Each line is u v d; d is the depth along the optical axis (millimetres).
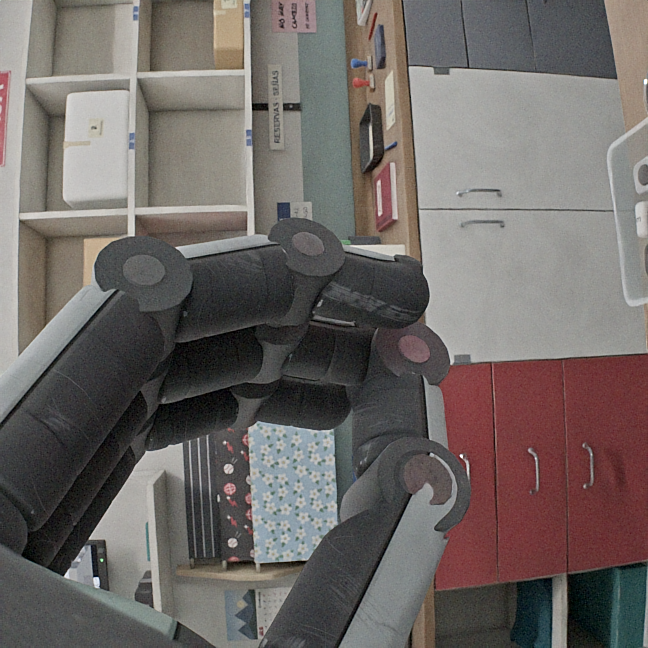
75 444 93
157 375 127
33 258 1870
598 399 1702
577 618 1979
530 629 1835
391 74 1766
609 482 1690
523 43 1754
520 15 1760
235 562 2001
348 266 132
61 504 108
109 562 1957
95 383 97
